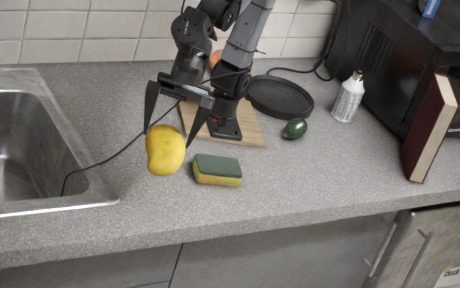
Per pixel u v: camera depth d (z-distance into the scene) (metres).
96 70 2.119
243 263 1.942
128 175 1.802
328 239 2.049
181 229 1.708
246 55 1.951
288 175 1.967
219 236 1.778
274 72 2.369
